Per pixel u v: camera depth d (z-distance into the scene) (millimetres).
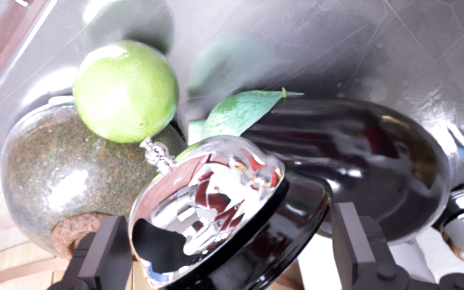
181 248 178
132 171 316
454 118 386
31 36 302
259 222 180
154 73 277
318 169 292
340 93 357
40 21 296
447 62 348
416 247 417
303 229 176
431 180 294
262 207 180
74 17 296
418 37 331
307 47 327
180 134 368
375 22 320
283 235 175
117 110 273
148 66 277
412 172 290
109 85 271
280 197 188
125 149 315
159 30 308
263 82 343
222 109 317
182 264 177
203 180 180
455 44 338
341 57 336
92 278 158
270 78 342
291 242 173
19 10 726
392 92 361
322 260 412
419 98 368
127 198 316
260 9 305
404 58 342
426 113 379
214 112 322
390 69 347
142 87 273
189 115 357
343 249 169
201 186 179
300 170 295
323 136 295
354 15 315
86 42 308
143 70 274
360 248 160
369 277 146
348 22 318
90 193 308
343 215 177
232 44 320
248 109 312
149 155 201
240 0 299
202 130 331
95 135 312
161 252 182
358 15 315
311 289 416
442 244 507
